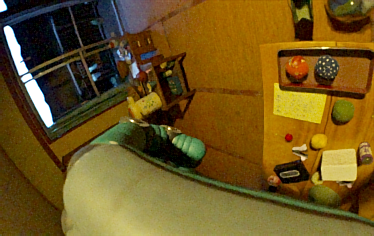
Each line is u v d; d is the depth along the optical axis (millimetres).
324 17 538
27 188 1180
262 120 1232
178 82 1539
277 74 357
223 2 925
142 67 1349
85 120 1849
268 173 555
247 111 1307
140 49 1636
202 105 1720
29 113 1263
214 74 1369
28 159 1281
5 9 771
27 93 1274
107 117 2042
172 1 1222
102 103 1964
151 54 1926
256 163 1536
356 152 257
